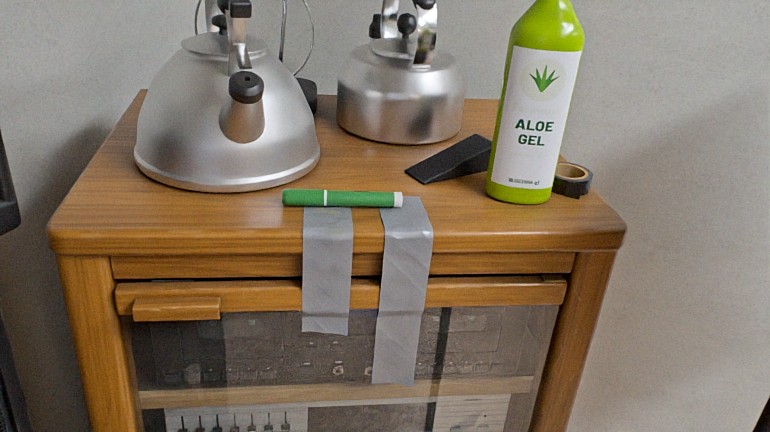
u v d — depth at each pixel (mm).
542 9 589
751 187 1010
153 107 650
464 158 726
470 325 764
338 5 1154
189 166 638
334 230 601
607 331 1219
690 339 1159
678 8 946
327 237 598
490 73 1096
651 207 1085
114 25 1011
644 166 1061
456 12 1075
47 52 909
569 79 612
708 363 1165
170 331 686
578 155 1097
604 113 1050
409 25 802
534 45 596
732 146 996
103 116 1035
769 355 1114
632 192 1087
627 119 1040
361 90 786
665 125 1021
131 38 1051
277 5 1202
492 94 1111
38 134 928
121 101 1064
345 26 1165
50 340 1047
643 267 1136
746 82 952
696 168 1030
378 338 677
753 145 984
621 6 974
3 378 629
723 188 1027
